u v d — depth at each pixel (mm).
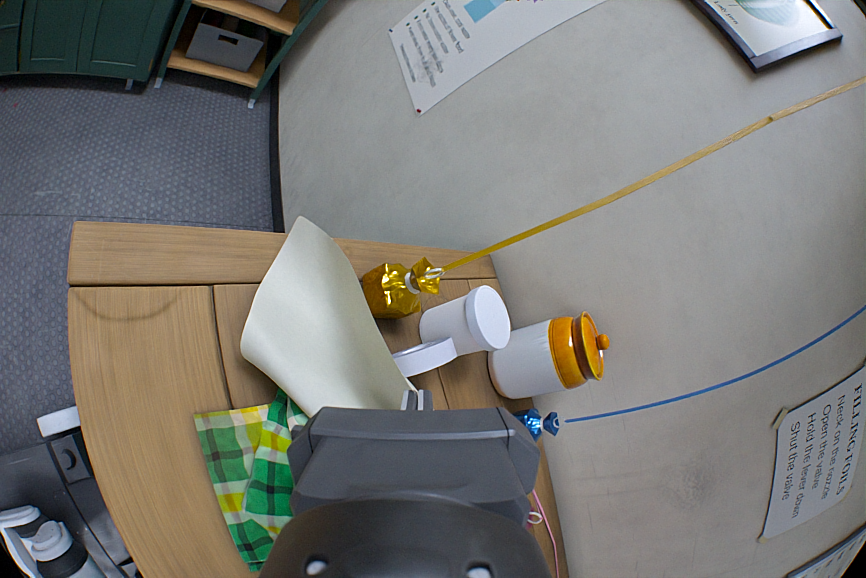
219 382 186
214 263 213
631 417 414
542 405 517
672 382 377
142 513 97
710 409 328
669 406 375
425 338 361
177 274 185
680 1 303
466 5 610
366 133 829
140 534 86
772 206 269
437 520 58
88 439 91
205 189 995
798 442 193
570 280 494
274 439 185
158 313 166
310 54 1119
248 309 225
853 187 136
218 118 1102
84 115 561
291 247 261
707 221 348
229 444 165
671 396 375
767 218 277
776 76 216
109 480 90
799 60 163
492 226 588
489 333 324
